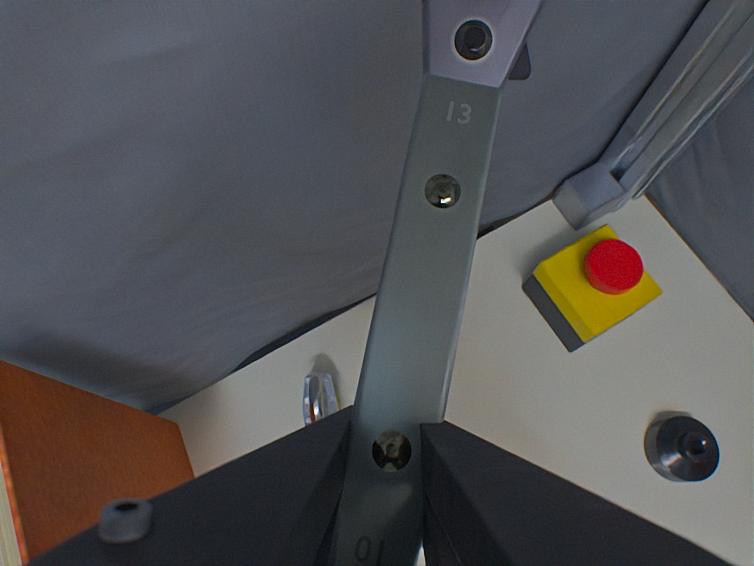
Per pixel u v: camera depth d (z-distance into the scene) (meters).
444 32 0.097
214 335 0.351
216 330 0.347
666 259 0.464
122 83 0.160
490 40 0.096
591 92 0.338
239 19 0.162
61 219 0.187
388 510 0.085
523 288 0.447
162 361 0.330
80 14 0.136
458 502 0.063
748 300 0.440
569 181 0.448
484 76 0.098
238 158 0.220
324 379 0.381
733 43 0.306
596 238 0.409
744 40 0.300
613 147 0.435
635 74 0.363
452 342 0.090
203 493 0.056
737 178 0.394
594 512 0.054
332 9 0.174
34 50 0.137
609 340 0.436
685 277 0.458
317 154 0.241
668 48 0.355
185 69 0.169
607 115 0.401
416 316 0.090
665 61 0.370
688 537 0.383
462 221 0.094
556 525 0.051
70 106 0.156
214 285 0.298
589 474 0.398
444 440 0.078
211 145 0.205
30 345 0.248
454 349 0.090
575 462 0.401
